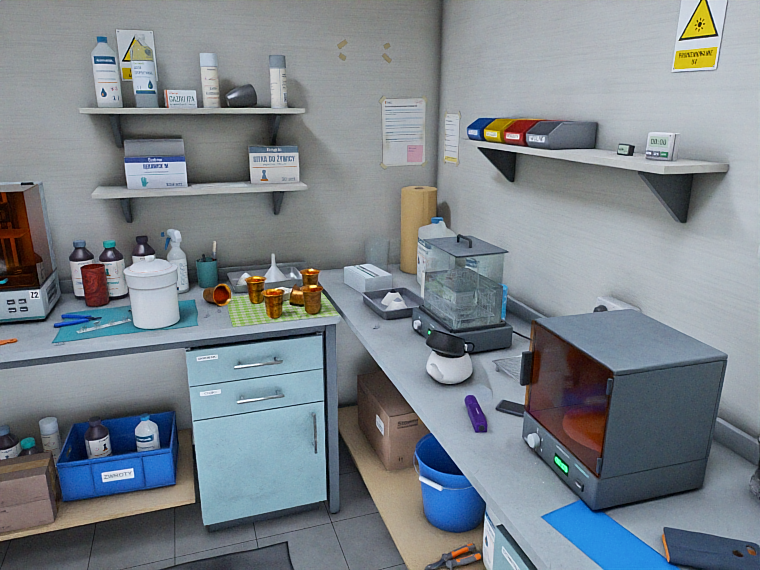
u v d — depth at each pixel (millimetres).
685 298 1455
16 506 2038
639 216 1576
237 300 2301
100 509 2165
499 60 2174
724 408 1375
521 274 2165
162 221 2458
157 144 2333
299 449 2264
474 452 1313
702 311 1409
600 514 1116
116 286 2288
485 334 1810
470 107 2420
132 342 1928
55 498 2135
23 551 2218
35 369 2461
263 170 2434
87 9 2165
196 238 2523
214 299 2209
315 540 2281
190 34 2297
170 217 2464
